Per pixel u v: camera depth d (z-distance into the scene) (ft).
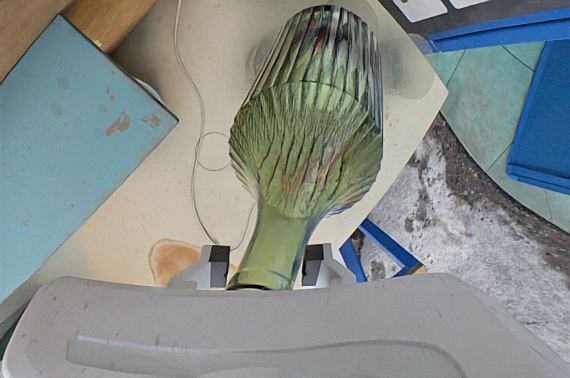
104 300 0.575
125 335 0.501
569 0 1.534
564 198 3.560
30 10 0.887
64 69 1.020
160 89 1.954
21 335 0.515
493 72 3.720
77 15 1.162
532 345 0.338
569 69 3.382
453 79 3.859
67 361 0.463
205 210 1.903
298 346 0.410
